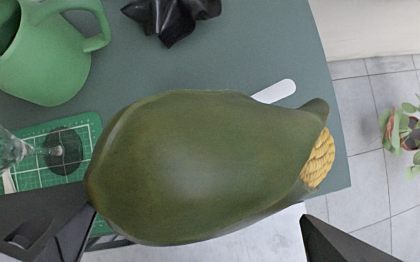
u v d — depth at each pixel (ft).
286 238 1.252
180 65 1.211
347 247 0.283
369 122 4.091
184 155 0.244
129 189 0.234
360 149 4.059
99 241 1.464
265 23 1.233
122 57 1.208
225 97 0.335
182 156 0.243
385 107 4.116
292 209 1.261
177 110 0.271
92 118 1.178
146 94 1.200
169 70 1.209
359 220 3.987
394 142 3.448
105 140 0.249
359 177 4.031
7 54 0.712
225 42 1.223
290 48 1.228
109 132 0.251
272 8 1.240
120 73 1.204
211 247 1.242
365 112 4.100
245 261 1.241
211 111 0.287
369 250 0.279
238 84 1.211
